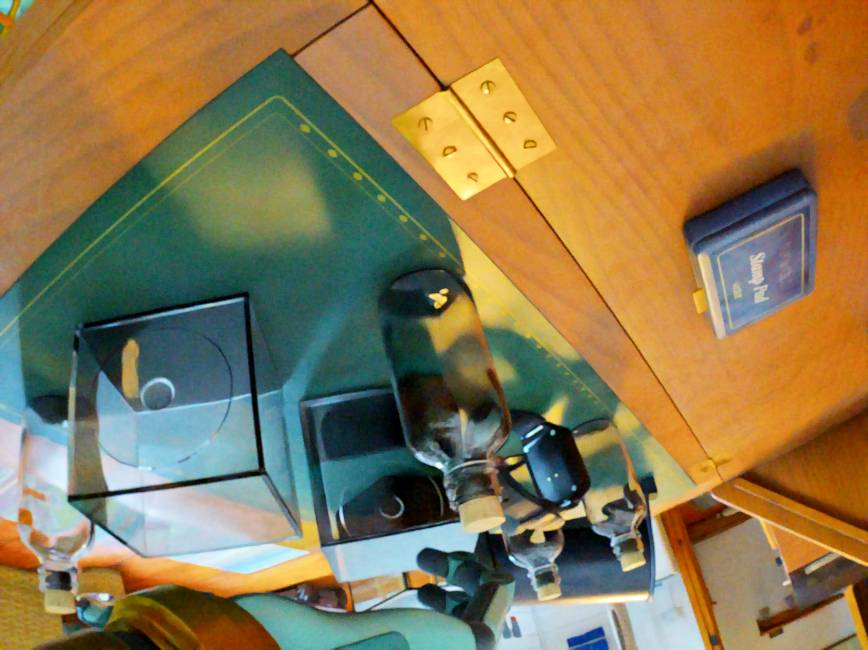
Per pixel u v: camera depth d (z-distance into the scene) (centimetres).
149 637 13.7
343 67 18.3
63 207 19.6
